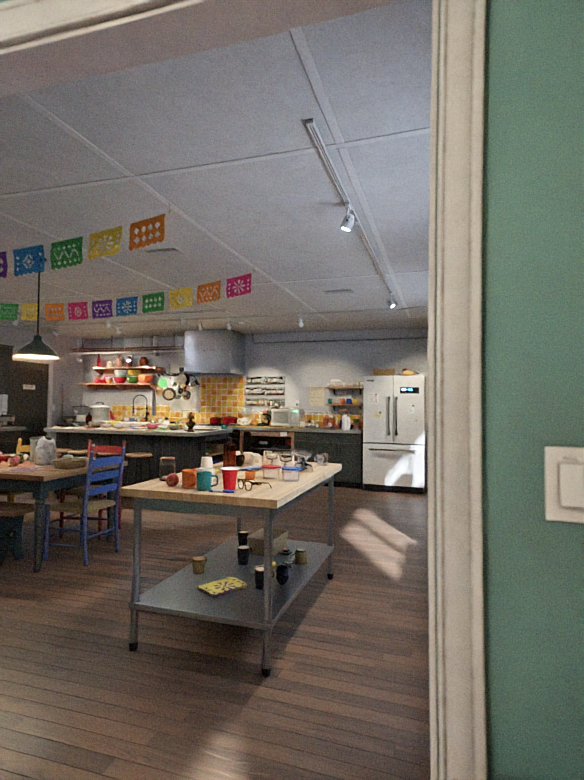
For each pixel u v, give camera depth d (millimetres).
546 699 761
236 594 2695
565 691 753
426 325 7741
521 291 792
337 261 4342
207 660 2484
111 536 4539
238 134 2332
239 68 1885
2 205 3242
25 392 8702
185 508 2515
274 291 5523
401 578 3675
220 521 5347
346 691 2237
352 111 2143
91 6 1068
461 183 815
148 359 9562
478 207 802
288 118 2198
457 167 818
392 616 3019
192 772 1754
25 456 4669
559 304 774
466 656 785
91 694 2204
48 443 4277
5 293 5875
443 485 806
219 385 9042
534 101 798
